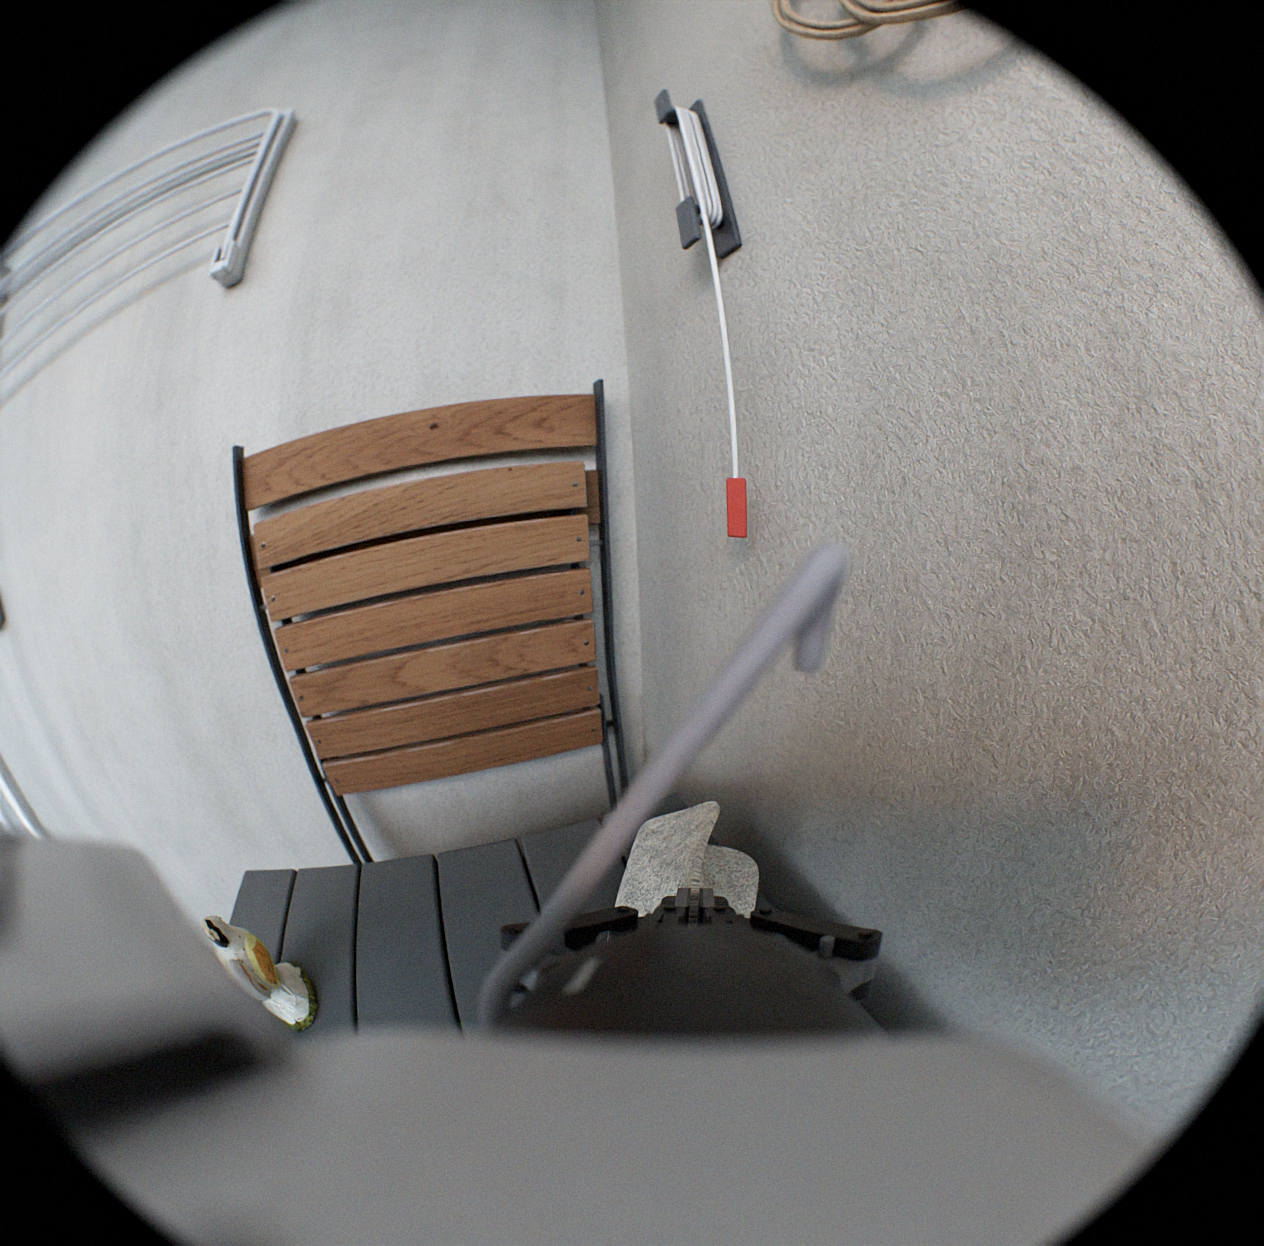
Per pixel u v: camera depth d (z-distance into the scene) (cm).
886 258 9.5
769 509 26.7
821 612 5.8
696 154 12.3
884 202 6.8
